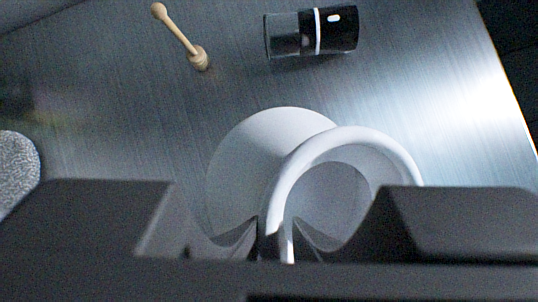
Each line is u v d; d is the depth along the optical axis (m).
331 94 0.298
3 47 0.345
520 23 0.798
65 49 0.335
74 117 0.328
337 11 0.257
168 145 0.314
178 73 0.318
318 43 0.267
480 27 0.286
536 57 1.095
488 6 0.583
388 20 0.297
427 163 0.284
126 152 0.319
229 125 0.308
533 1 0.638
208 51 0.316
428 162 0.284
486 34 0.285
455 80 0.286
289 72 0.304
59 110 0.331
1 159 0.321
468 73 0.285
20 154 0.313
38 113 0.334
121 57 0.327
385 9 0.298
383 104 0.292
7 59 0.344
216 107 0.311
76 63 0.333
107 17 0.332
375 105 0.293
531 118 1.084
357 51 0.298
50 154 0.329
